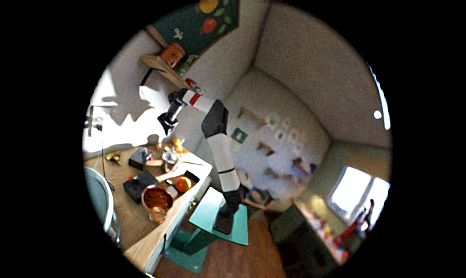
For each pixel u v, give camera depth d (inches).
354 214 15.78
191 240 12.60
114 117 4.76
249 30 14.38
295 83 41.41
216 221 10.03
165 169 13.59
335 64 12.11
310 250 24.04
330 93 27.40
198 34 7.18
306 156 61.44
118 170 5.71
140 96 8.06
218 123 10.57
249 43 22.42
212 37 10.02
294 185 65.83
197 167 23.66
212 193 15.84
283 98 53.25
